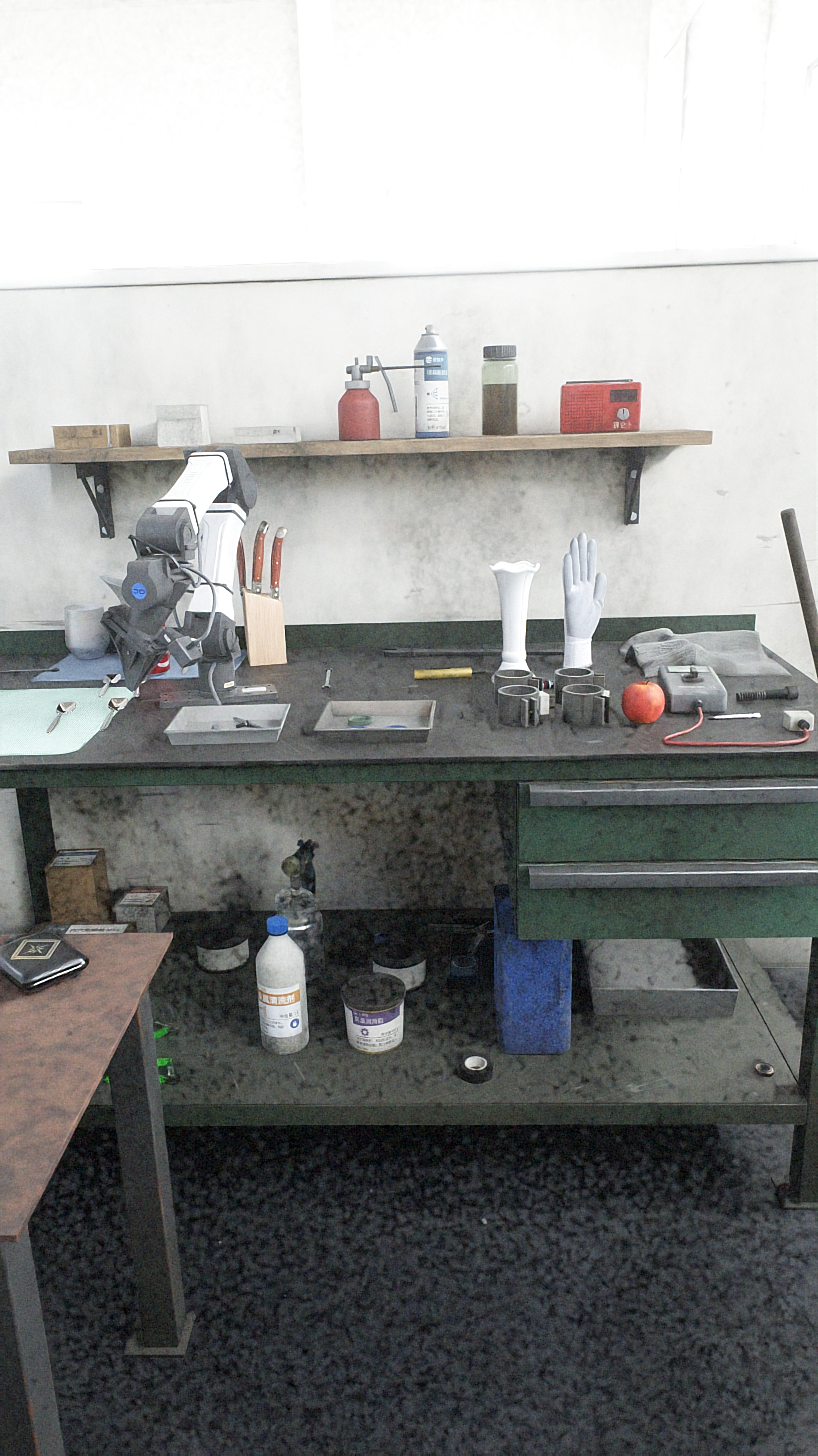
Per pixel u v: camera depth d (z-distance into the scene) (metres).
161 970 2.078
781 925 1.540
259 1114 1.670
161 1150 1.387
